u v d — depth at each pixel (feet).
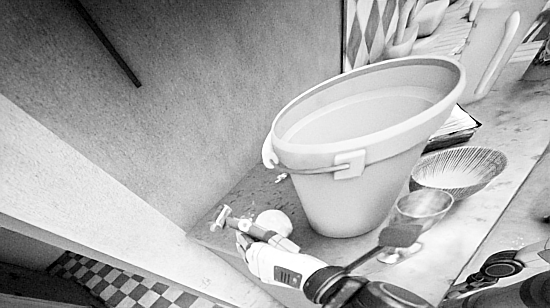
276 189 1.218
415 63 0.523
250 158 1.354
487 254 3.200
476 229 0.753
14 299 3.596
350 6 1.234
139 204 1.015
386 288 0.491
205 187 1.230
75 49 0.636
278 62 1.135
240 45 0.957
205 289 1.775
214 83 0.964
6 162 0.659
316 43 1.244
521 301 0.864
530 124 0.884
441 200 0.537
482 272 1.454
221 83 0.986
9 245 6.322
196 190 1.198
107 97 0.740
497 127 0.930
